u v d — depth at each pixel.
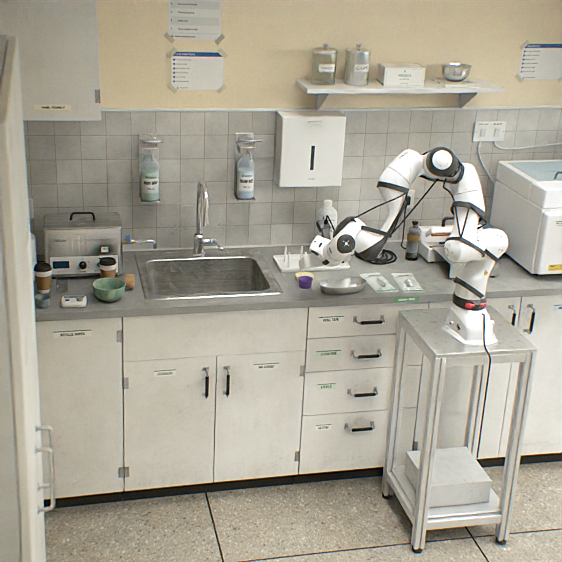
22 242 1.904
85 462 3.771
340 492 4.075
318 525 3.860
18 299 1.614
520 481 4.225
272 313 3.707
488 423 4.142
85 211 3.987
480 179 4.341
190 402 3.775
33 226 3.962
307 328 3.773
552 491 4.169
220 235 4.161
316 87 3.838
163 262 4.013
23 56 3.412
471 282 3.493
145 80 3.847
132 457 3.810
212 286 4.097
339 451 4.025
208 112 3.944
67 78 3.472
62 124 3.832
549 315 3.999
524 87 4.228
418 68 3.918
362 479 4.172
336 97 4.051
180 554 3.660
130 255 4.044
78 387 3.641
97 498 3.921
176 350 3.675
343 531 3.833
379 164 4.202
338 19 3.929
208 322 3.660
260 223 4.182
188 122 3.941
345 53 3.989
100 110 3.540
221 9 3.809
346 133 4.113
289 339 3.768
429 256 4.102
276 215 4.184
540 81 4.234
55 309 3.505
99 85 3.505
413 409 4.028
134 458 3.814
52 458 2.190
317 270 3.971
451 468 3.832
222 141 4.003
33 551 1.899
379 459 4.086
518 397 3.568
